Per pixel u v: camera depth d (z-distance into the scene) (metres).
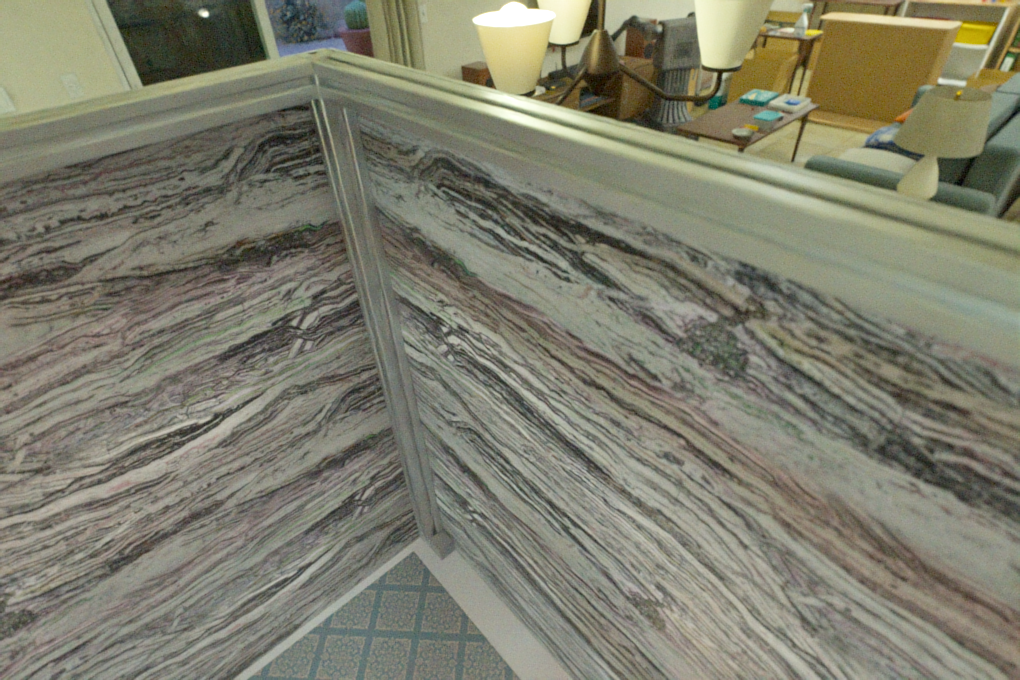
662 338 0.436
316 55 0.611
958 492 0.313
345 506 1.018
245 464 0.824
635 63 5.257
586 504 0.656
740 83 5.332
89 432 0.652
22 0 2.672
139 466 0.713
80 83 2.952
